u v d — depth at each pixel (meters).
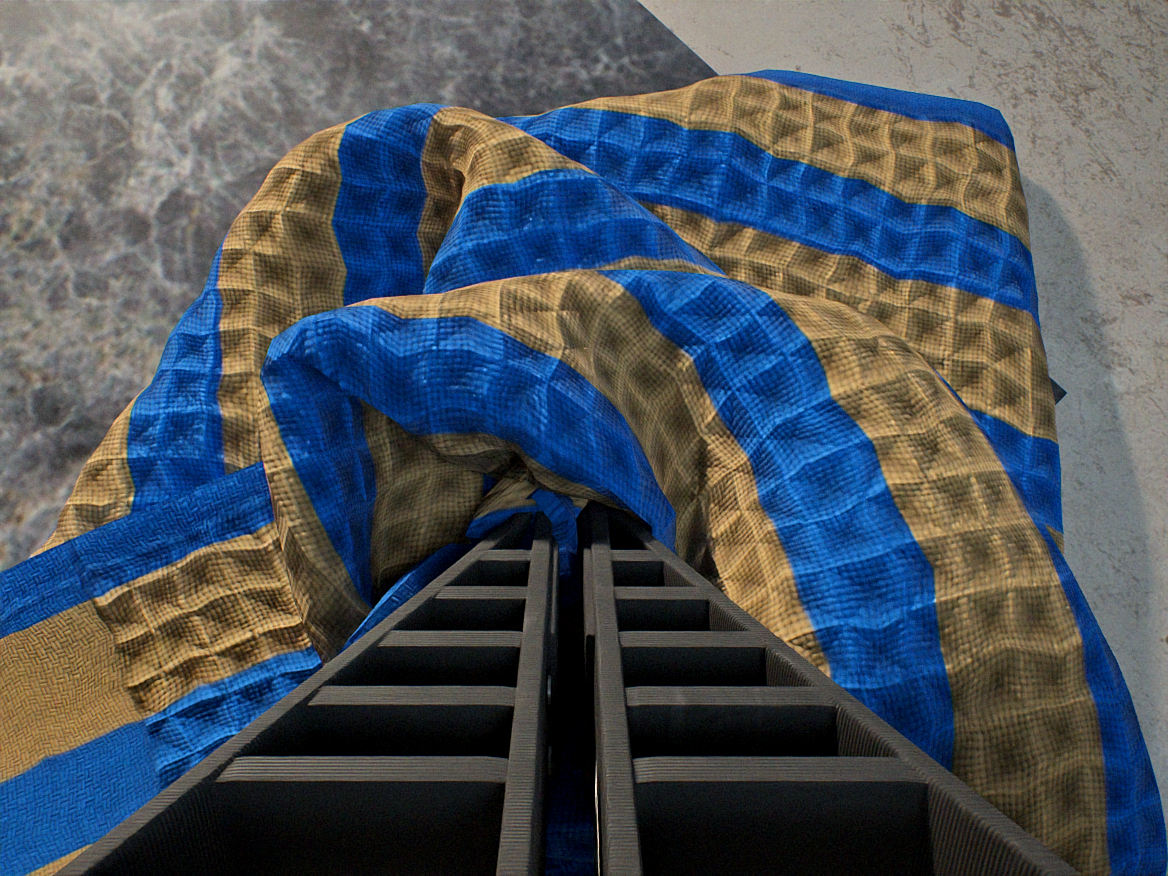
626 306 0.135
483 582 0.116
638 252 0.148
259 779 0.073
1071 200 0.194
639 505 0.122
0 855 0.142
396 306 0.121
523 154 0.145
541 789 0.081
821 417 0.126
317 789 0.074
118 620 0.154
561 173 0.146
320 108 0.195
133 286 0.184
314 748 0.086
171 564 0.156
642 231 0.150
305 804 0.074
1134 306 0.188
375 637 0.095
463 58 0.199
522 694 0.085
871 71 0.202
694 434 0.139
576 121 0.176
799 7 0.206
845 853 0.077
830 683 0.087
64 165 0.191
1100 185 0.195
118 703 0.151
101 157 0.192
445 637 0.095
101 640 0.153
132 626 0.154
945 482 0.123
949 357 0.166
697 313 0.134
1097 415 0.182
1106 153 0.197
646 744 0.086
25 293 0.183
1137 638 0.170
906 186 0.175
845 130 0.180
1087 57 0.204
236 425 0.163
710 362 0.135
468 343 0.118
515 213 0.144
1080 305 0.188
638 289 0.135
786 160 0.173
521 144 0.146
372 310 0.119
